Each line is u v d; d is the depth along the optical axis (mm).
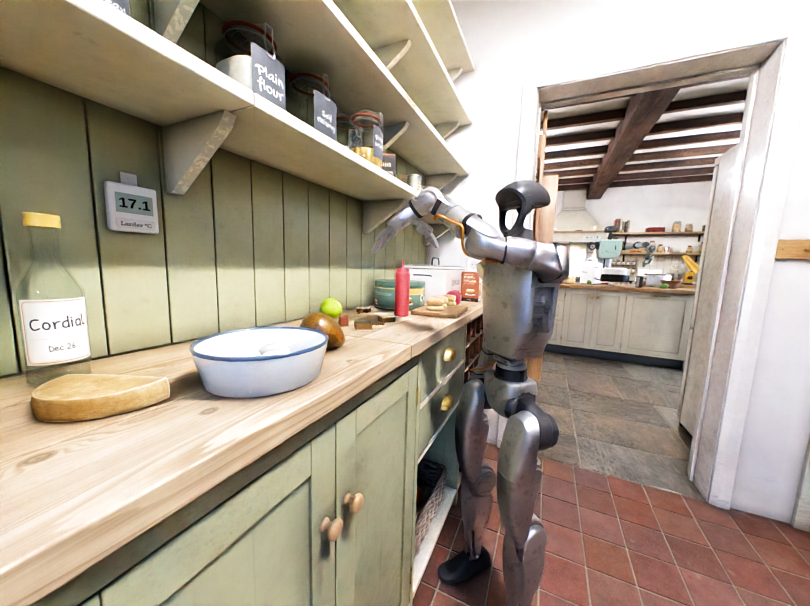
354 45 730
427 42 1085
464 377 1393
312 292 995
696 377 1925
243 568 354
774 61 1222
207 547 305
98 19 322
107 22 327
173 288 623
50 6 307
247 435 312
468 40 1662
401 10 952
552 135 3532
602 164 4087
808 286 1217
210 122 523
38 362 398
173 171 581
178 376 460
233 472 300
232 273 737
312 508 450
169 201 604
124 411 343
